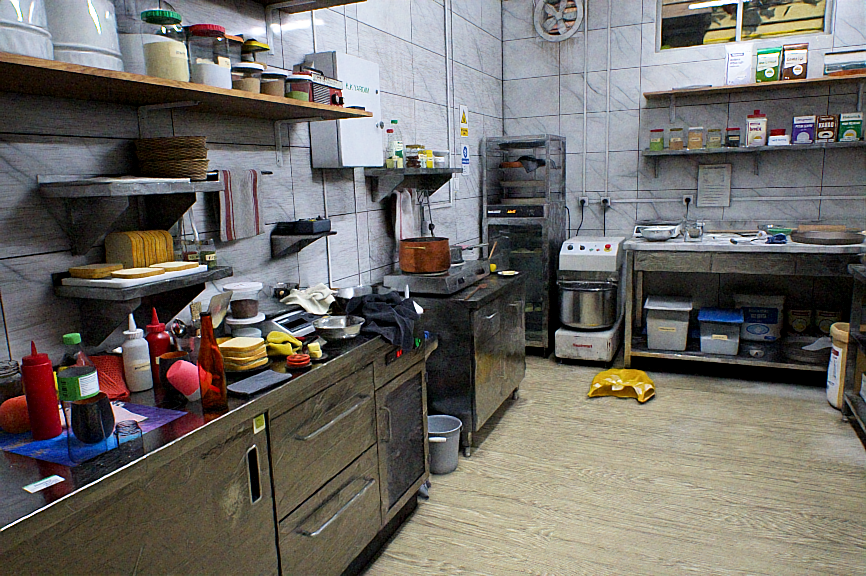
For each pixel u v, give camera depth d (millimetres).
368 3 3010
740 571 2124
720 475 2787
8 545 968
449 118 3969
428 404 3073
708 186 4472
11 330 1524
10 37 1185
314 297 2207
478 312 2944
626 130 4653
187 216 2023
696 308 4681
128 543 1215
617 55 4584
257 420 1553
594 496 2646
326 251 2774
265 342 1853
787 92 4191
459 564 2216
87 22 1429
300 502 1736
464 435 3032
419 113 3589
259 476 1567
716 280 4588
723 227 4465
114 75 1354
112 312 1655
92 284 1558
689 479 2762
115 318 1654
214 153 2121
